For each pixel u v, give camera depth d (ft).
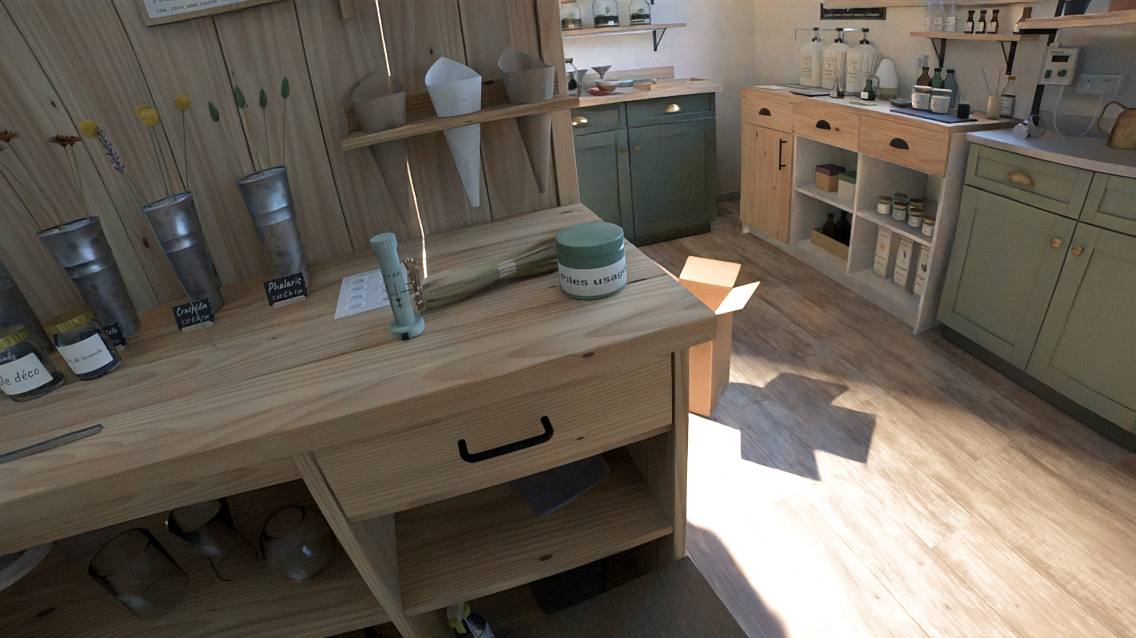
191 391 1.767
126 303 2.238
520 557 2.518
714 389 5.816
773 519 4.540
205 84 2.279
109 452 1.466
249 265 2.776
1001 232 5.307
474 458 1.827
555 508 2.779
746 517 4.604
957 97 6.706
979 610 3.389
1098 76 4.831
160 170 2.183
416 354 1.873
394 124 2.419
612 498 2.818
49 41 1.961
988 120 5.744
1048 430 4.878
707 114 9.397
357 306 2.263
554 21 2.744
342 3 2.280
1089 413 4.775
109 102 2.141
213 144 2.422
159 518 2.780
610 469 3.013
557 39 2.797
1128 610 3.199
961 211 5.763
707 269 5.956
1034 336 5.141
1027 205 4.887
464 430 1.901
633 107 8.909
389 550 2.430
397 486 1.912
